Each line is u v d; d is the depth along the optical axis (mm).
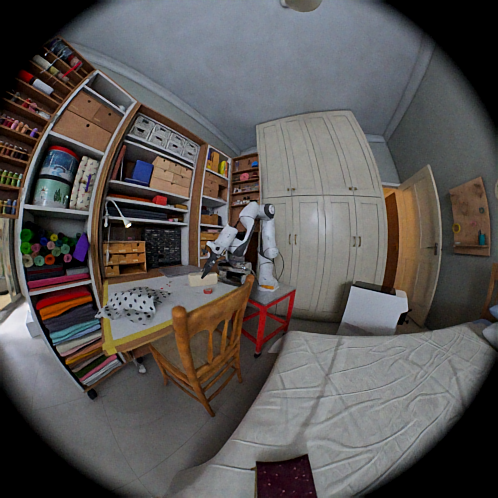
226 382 393
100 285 378
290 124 1257
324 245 1185
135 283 511
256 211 855
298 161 1287
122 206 644
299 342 453
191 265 1048
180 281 675
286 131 1303
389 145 714
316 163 1158
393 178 859
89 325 240
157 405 203
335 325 993
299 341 460
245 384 488
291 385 224
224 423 194
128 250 619
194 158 1061
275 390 217
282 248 1461
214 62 396
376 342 251
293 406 140
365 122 724
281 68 445
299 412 114
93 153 248
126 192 663
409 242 715
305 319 1270
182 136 856
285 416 111
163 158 770
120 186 544
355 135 777
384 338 241
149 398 225
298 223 1345
